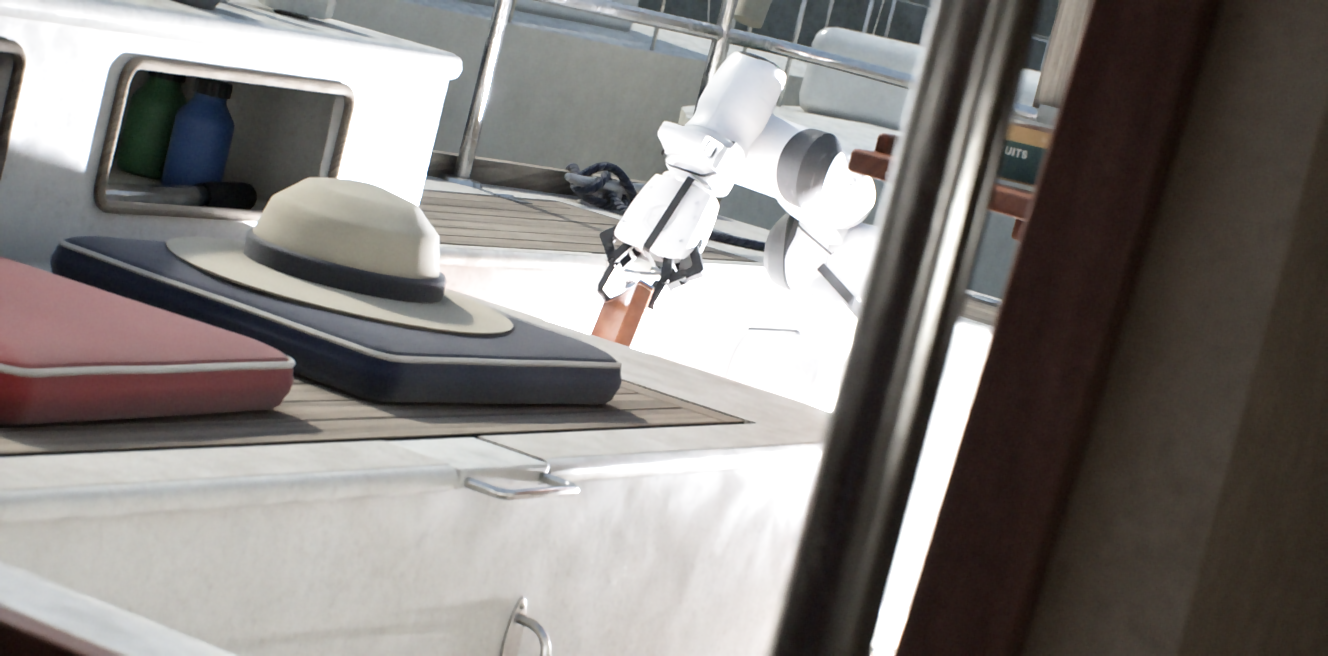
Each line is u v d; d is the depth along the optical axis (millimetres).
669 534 2926
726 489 3007
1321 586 1374
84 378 2297
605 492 2791
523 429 2792
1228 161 1199
